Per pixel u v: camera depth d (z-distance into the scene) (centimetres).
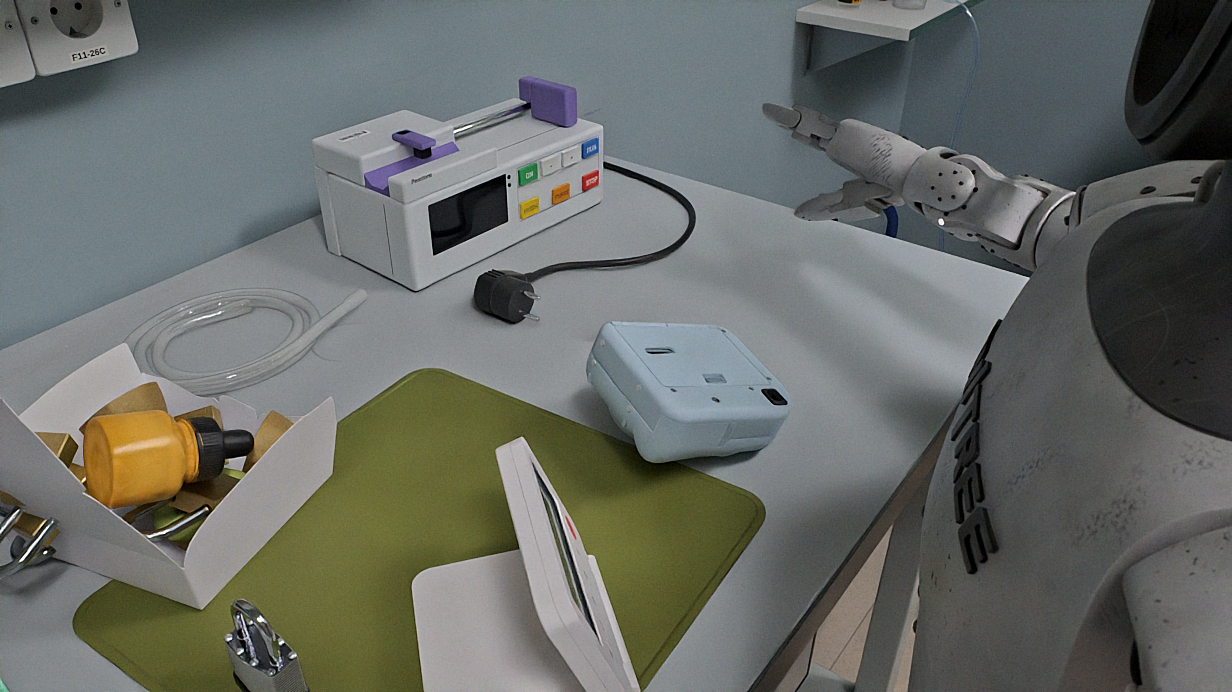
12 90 70.3
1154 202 34.2
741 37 158.1
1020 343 31.5
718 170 167.2
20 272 75.3
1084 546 23.0
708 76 153.6
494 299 77.8
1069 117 213.2
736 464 63.7
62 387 59.5
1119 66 202.2
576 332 77.9
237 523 52.7
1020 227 64.1
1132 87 26.4
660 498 60.5
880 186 74.9
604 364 61.9
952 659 28.7
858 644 155.4
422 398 69.6
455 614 51.8
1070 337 28.3
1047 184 64.1
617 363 60.8
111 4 70.4
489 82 112.6
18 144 72.0
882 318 80.1
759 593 54.0
